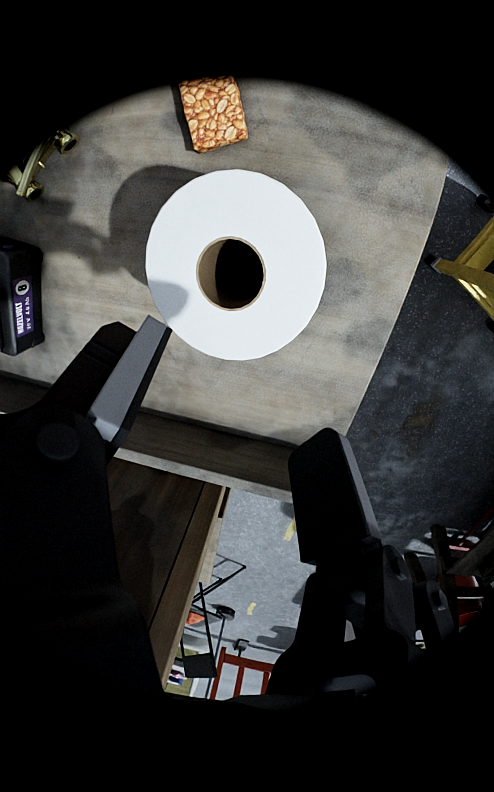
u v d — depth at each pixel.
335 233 0.222
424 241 0.210
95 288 0.288
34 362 0.360
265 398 0.319
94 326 0.313
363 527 0.065
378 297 0.241
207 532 0.467
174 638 0.330
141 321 0.299
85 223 0.254
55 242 0.269
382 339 0.260
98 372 0.050
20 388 0.367
